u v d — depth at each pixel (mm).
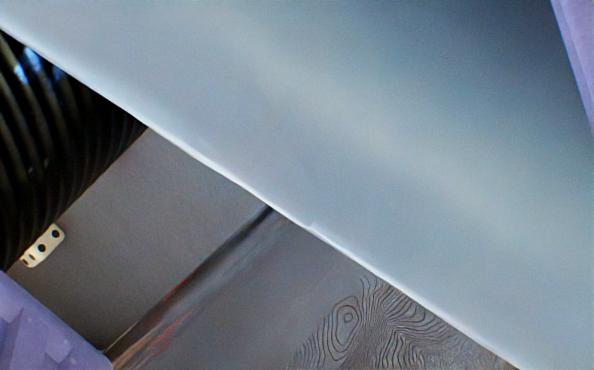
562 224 107
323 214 112
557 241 107
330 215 112
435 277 110
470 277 109
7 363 72
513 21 113
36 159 207
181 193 409
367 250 112
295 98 112
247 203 390
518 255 108
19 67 198
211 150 115
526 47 112
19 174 205
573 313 107
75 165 220
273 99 113
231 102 114
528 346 108
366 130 111
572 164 108
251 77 113
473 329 110
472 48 112
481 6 113
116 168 422
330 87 112
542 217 108
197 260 433
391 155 110
